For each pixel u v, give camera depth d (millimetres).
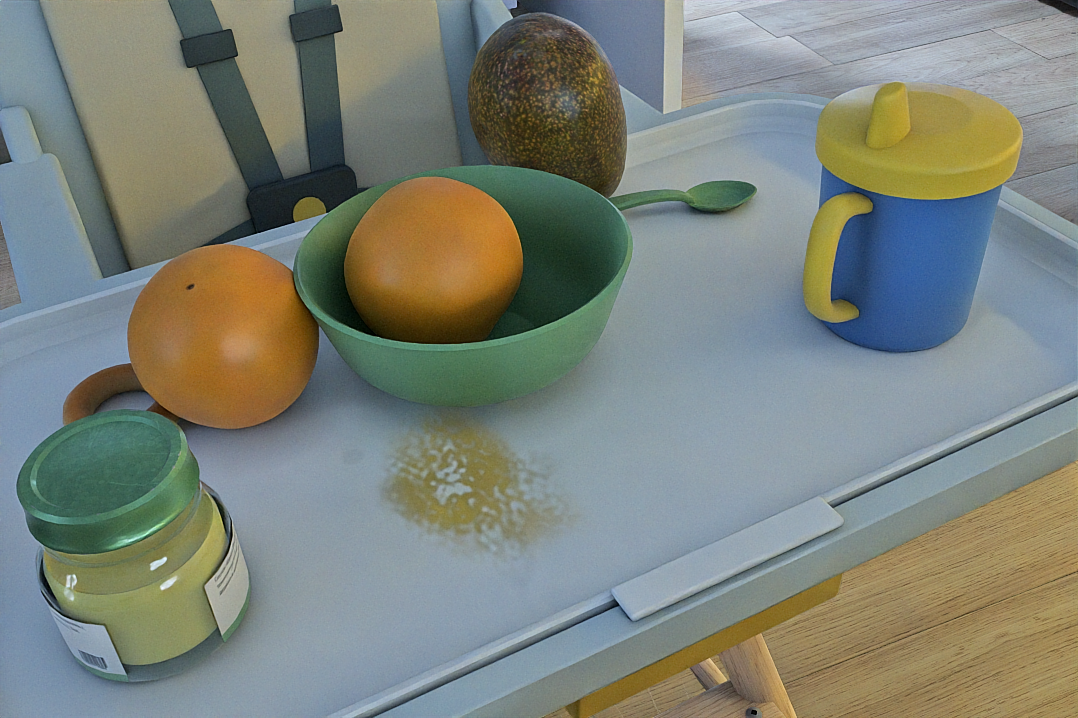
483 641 350
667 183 570
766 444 413
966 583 1300
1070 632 1237
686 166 583
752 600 356
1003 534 1355
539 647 333
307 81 755
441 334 422
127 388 456
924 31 2556
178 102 725
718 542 355
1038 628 1244
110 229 752
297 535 391
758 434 418
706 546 354
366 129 789
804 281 422
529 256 484
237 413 410
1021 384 431
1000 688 1187
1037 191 1976
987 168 396
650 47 2153
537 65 487
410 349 381
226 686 343
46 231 597
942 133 405
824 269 412
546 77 488
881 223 416
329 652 350
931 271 424
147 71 709
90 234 748
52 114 708
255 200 764
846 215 403
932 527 385
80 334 495
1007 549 1336
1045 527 1360
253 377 401
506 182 478
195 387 398
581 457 414
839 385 437
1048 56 2412
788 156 585
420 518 394
